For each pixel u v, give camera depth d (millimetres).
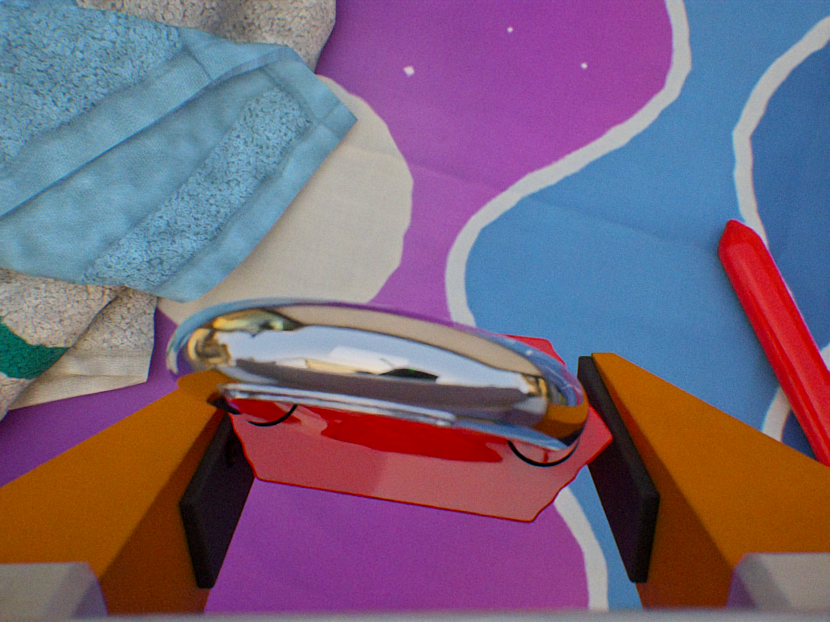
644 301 220
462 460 75
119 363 211
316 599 205
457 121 234
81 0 193
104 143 192
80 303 204
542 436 52
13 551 58
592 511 208
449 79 237
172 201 203
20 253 192
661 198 226
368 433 77
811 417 199
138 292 218
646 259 222
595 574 204
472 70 237
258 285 225
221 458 79
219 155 211
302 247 227
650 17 239
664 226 224
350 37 241
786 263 220
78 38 184
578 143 231
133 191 199
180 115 205
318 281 224
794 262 220
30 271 195
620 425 82
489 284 222
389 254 225
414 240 226
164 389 219
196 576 75
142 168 200
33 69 183
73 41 184
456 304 221
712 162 228
